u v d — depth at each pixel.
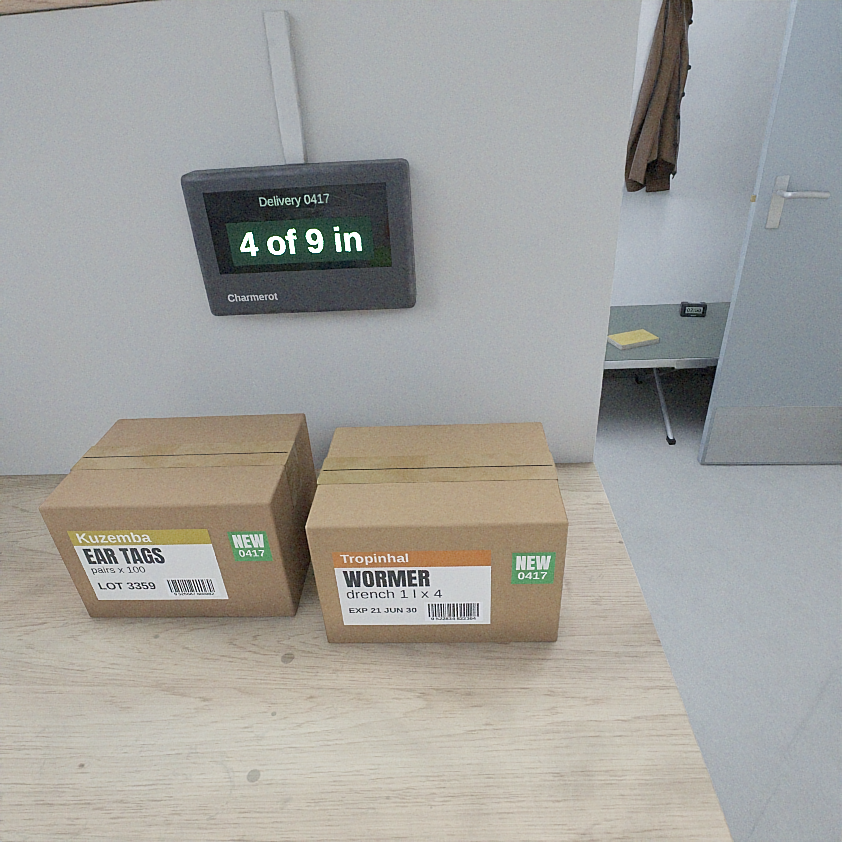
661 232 2.718
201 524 0.600
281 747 0.534
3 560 0.769
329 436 0.893
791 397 2.210
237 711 0.567
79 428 0.901
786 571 1.879
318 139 0.687
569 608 0.655
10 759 0.534
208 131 0.686
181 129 0.686
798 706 1.485
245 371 0.843
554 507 0.555
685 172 2.585
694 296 2.864
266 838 0.469
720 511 2.147
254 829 0.475
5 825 0.484
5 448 0.926
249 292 0.736
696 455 2.456
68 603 0.699
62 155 0.704
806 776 1.337
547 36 0.627
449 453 0.642
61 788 0.510
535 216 0.722
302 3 0.620
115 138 0.693
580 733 0.531
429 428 0.689
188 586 0.644
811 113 1.739
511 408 0.858
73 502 0.600
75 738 0.550
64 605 0.696
